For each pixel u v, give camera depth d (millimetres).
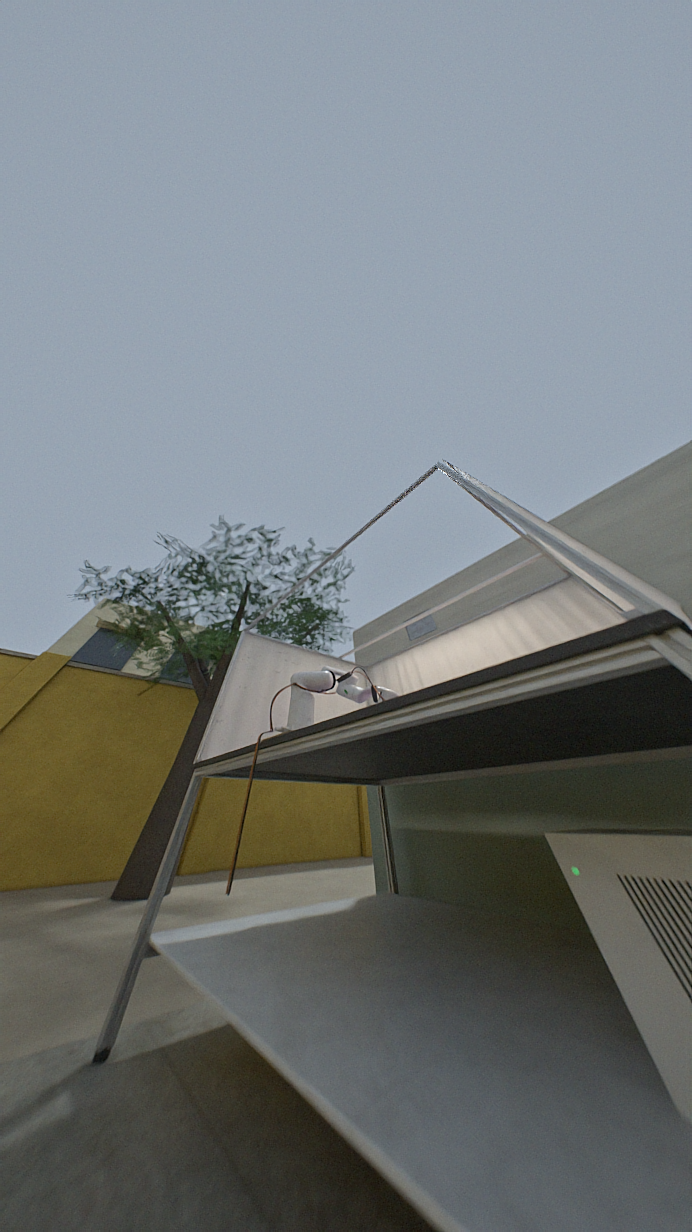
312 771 1416
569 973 670
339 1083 400
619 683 489
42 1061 732
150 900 953
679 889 432
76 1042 793
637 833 512
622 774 1119
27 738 3463
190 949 811
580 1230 257
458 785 1540
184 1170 503
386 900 1260
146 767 3912
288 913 1104
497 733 784
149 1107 613
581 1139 328
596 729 756
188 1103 620
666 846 461
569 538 511
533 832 1219
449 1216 267
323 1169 502
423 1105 369
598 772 1172
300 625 4496
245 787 4424
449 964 715
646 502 1609
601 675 378
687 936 408
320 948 809
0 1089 657
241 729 1565
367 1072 417
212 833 3741
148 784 3801
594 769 1185
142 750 4016
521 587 1914
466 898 1265
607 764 1070
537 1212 269
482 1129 340
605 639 380
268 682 1891
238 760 1037
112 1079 679
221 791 4118
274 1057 449
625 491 1736
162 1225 435
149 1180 489
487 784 1442
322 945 828
